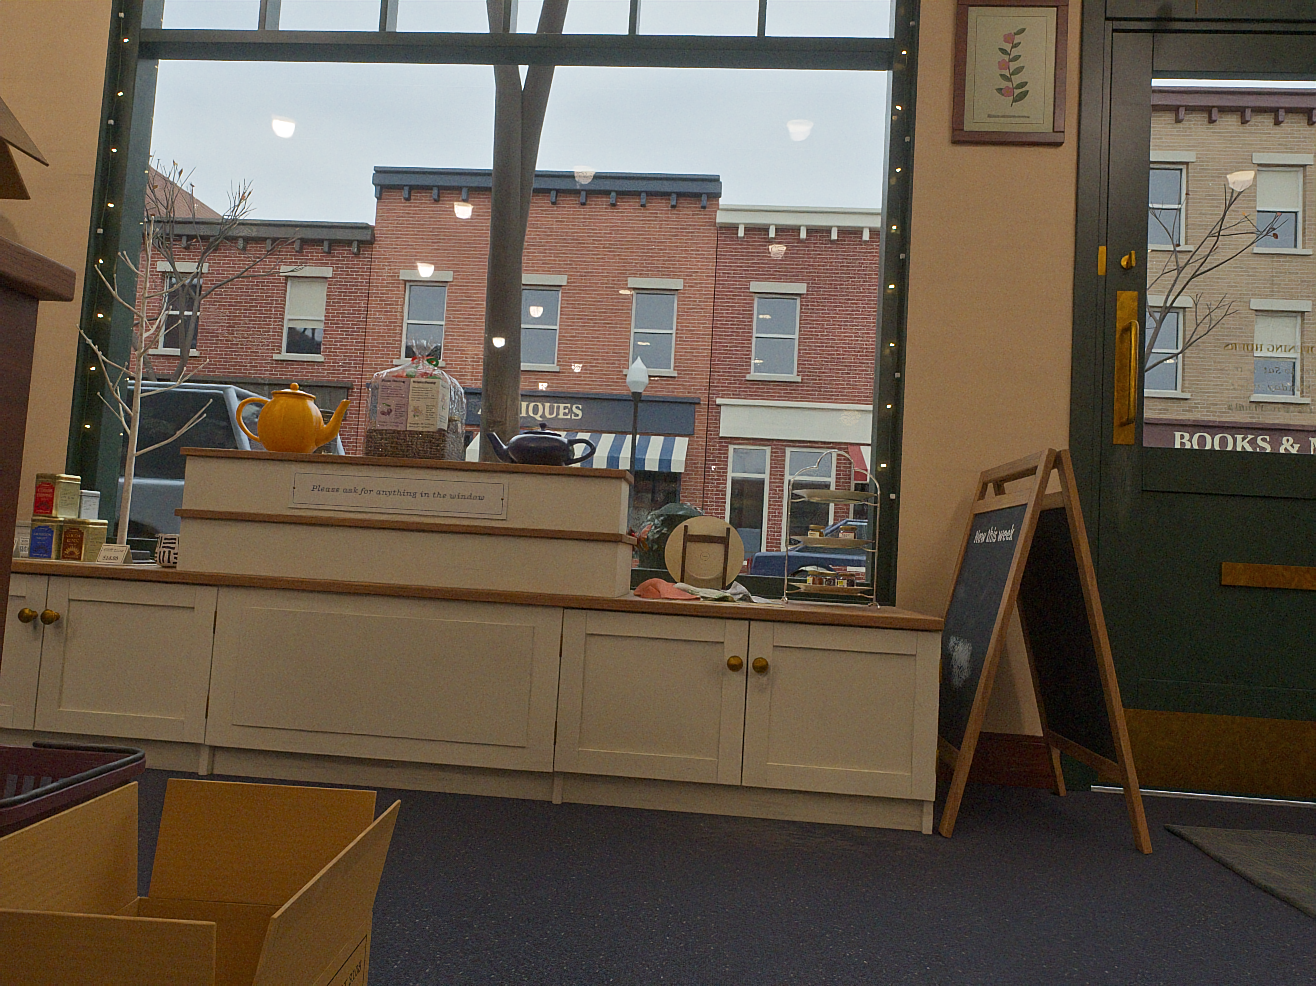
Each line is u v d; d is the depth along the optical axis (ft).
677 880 5.031
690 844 5.687
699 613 6.329
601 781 6.480
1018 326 8.127
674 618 6.389
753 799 6.390
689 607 6.337
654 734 6.370
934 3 8.386
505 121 15.602
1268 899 5.295
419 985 3.655
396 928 4.184
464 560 6.572
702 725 6.349
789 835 6.002
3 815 3.191
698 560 7.814
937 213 8.251
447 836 5.562
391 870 4.925
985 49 8.289
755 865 5.361
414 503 6.616
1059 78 8.191
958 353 8.151
